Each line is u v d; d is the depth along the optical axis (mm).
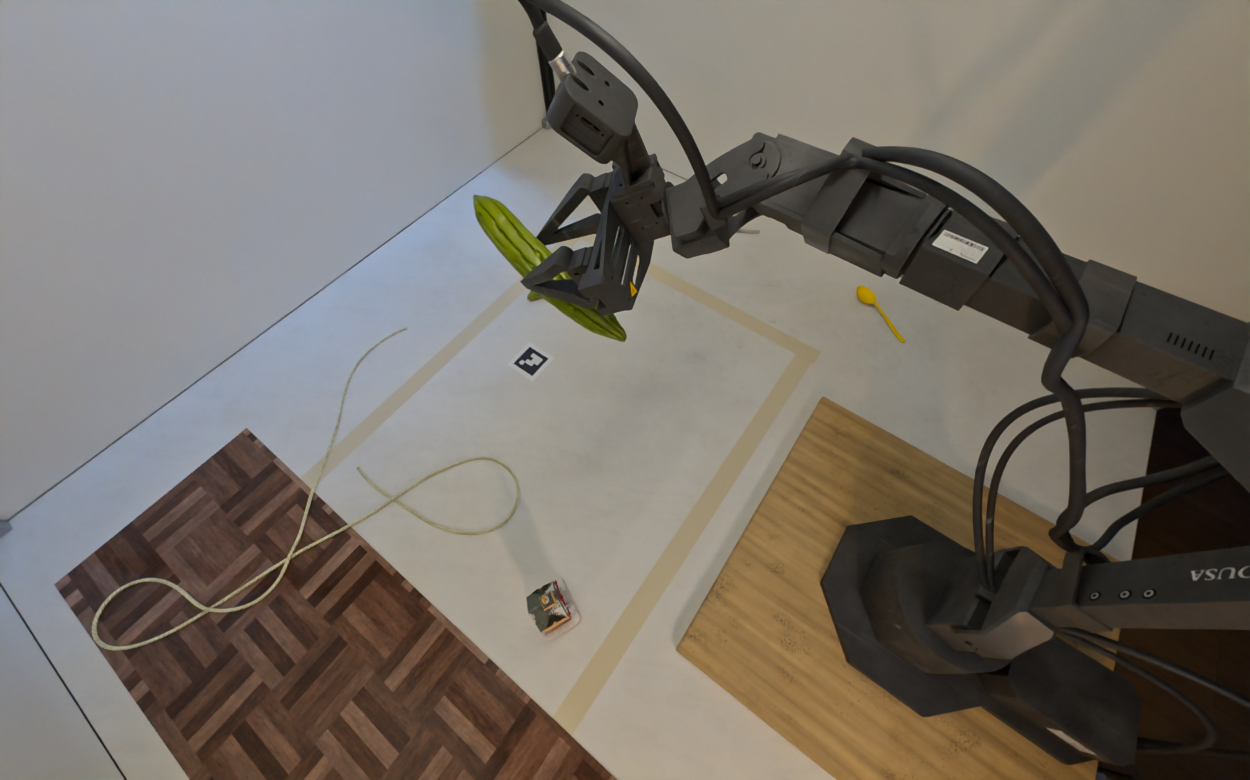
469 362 717
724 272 808
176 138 538
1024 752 465
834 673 499
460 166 894
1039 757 463
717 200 266
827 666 502
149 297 597
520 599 551
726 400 683
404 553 577
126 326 594
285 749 479
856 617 518
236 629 534
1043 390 690
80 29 442
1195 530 1332
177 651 523
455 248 838
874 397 685
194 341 669
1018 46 515
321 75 624
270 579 560
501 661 520
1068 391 224
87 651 525
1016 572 392
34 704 469
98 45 456
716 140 827
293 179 664
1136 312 204
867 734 473
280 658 519
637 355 722
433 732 486
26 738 438
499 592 555
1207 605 252
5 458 564
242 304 697
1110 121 514
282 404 681
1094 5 462
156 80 500
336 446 648
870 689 492
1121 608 296
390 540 585
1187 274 570
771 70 687
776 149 268
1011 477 624
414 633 531
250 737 484
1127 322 202
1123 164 533
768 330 745
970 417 668
